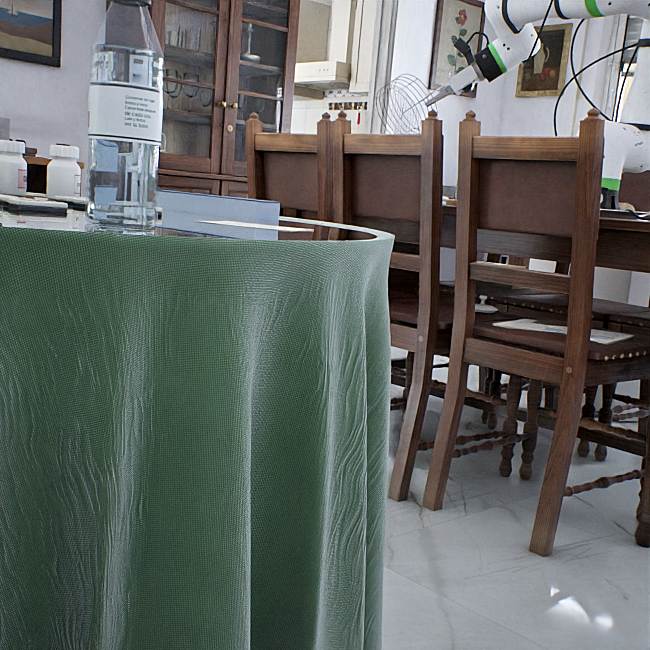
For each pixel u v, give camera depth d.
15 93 3.717
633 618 1.772
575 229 1.958
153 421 0.652
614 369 2.119
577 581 1.918
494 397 2.620
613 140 2.478
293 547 0.767
